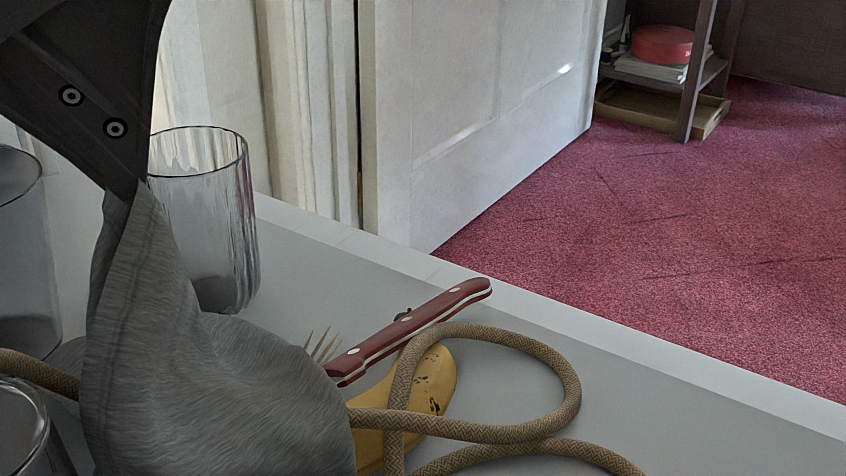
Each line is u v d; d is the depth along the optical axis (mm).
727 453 400
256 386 374
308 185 1477
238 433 334
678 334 1624
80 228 570
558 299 1719
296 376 372
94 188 619
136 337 305
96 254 305
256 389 368
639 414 422
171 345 354
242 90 1410
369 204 1606
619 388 439
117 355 301
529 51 1969
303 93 1384
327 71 1407
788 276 1804
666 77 2360
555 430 397
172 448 315
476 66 1774
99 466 314
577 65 2220
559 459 395
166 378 343
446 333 432
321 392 355
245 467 323
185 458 316
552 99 2144
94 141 286
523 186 2143
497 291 518
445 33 1627
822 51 2452
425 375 397
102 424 301
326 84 1416
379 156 1545
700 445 404
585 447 390
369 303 500
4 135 564
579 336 481
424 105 1646
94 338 299
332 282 519
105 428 301
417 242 1775
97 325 299
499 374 447
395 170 1608
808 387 1498
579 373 448
